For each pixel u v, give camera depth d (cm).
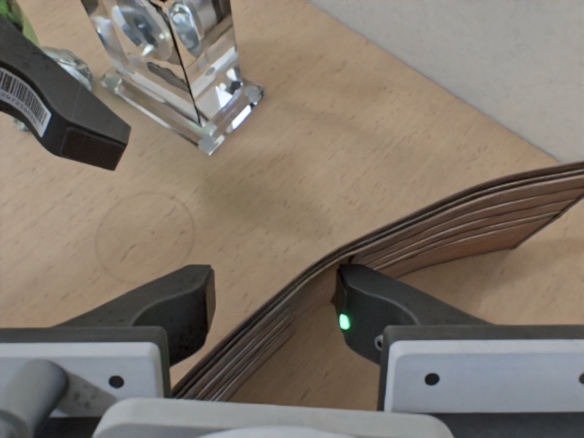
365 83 28.1
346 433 6.1
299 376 21.1
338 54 29.1
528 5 20.9
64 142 14.7
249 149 26.2
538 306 22.4
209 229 24.1
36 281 23.0
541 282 22.9
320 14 30.6
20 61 13.8
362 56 29.0
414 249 18.3
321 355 21.4
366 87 28.0
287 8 30.8
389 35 28.4
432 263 22.7
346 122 26.9
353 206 24.7
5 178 25.5
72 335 8.3
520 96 24.8
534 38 21.9
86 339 8.2
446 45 25.9
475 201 15.5
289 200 24.8
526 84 24.0
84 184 25.3
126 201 24.8
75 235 24.0
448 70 27.1
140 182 25.3
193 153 26.1
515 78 24.2
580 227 24.1
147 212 24.6
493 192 15.7
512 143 26.3
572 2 19.5
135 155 26.1
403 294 12.6
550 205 18.0
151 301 12.1
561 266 23.2
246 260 23.4
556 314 22.2
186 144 26.4
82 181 25.4
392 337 8.4
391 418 6.5
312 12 30.7
